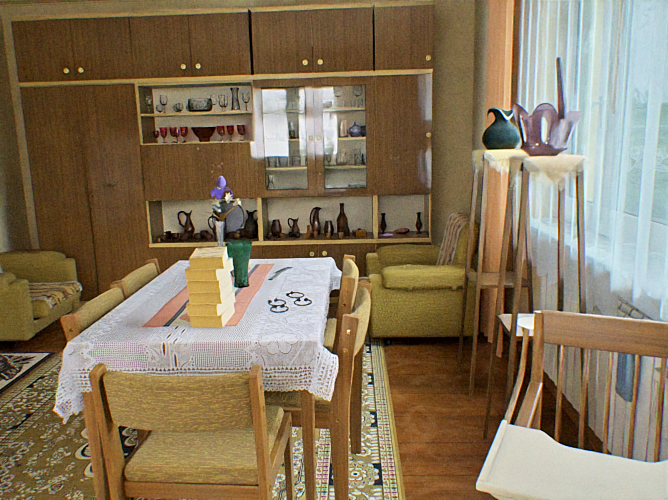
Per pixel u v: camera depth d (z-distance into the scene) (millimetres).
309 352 1814
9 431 2808
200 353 1830
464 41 4914
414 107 4456
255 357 1825
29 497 2282
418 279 3625
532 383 1449
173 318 2059
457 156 5102
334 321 2905
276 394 2104
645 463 1071
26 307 3870
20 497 2284
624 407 2055
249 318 2040
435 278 3619
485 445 2573
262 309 2141
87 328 2135
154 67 4478
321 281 2521
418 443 2606
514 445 1144
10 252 4538
